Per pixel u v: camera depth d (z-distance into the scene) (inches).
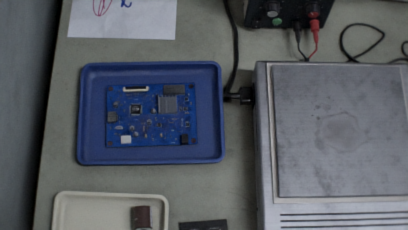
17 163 31.74
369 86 29.98
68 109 32.28
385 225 27.56
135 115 31.99
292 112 29.25
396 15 35.50
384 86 30.01
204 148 31.55
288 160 28.24
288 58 34.00
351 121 29.16
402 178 28.02
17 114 31.55
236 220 30.11
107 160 31.04
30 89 34.09
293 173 27.98
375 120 29.22
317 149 28.51
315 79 30.04
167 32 34.39
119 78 33.05
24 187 33.23
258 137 29.47
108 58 33.63
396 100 29.71
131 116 31.96
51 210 29.98
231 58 33.87
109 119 31.59
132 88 32.52
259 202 28.74
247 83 33.26
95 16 34.70
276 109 29.29
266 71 30.70
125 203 30.17
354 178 27.96
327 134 28.84
